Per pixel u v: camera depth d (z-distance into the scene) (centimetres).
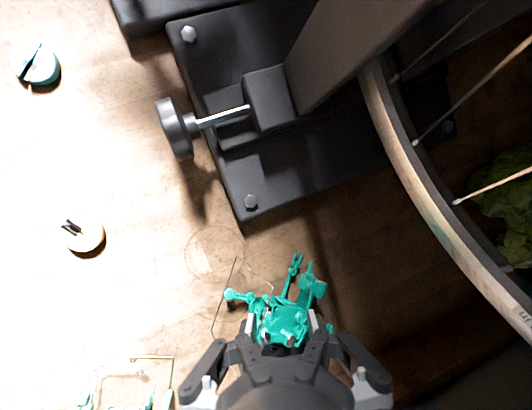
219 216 30.3
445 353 33.6
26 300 26.8
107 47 26.2
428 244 37.3
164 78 27.6
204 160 29.3
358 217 34.4
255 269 31.9
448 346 34.4
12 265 26.2
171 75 27.7
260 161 28.6
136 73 27.0
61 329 27.8
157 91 27.6
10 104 24.9
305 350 17.9
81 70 25.9
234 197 28.4
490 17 18.2
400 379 32.3
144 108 27.4
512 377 30.1
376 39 12.5
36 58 24.2
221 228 30.5
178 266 29.9
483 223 39.2
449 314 39.5
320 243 33.5
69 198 26.7
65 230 26.1
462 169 37.4
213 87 26.7
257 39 27.2
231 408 12.4
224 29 26.4
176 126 21.5
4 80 24.6
